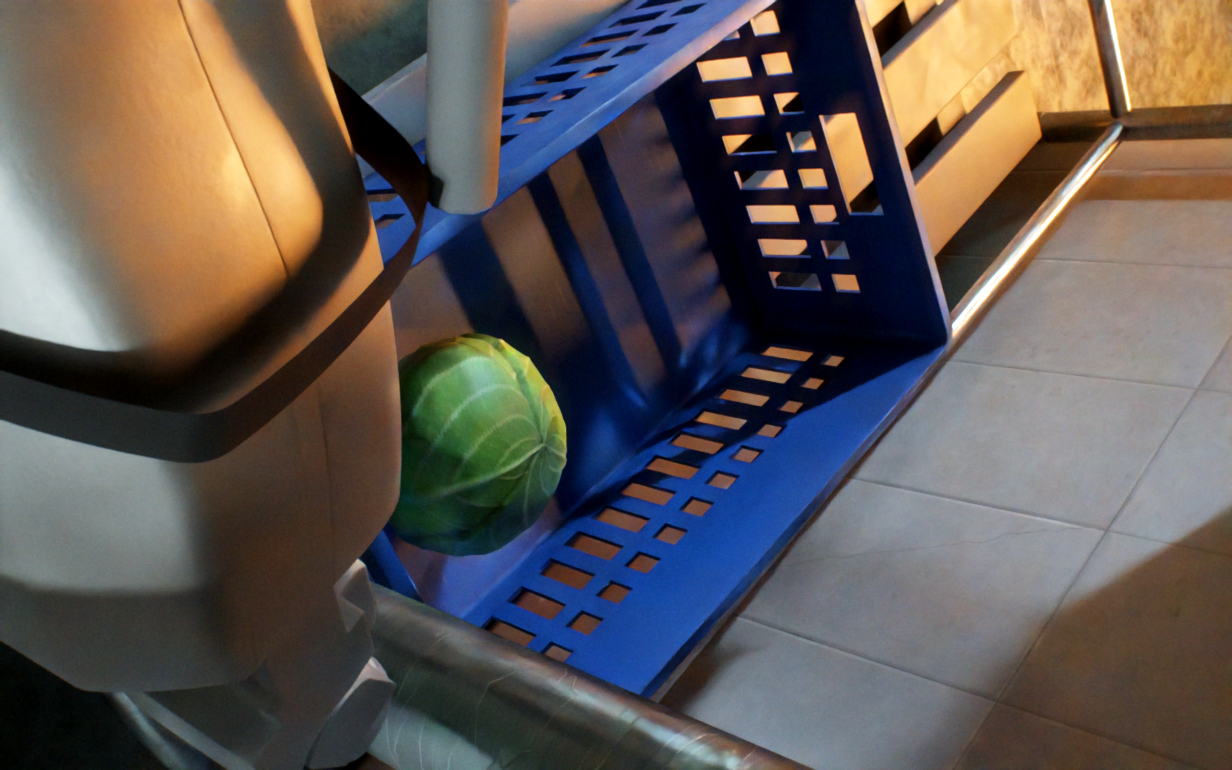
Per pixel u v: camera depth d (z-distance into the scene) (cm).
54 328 8.4
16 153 7.8
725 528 94.9
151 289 8.5
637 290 106.5
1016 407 125.3
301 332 9.9
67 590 10.5
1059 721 93.3
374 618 17.3
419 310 91.4
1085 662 96.8
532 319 98.8
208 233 8.8
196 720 14.5
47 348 8.5
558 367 101.3
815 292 111.8
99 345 8.5
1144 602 99.2
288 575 11.4
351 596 15.7
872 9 125.5
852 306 109.9
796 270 111.7
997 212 158.4
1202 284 129.8
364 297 9.6
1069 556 106.3
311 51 9.7
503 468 81.1
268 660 12.7
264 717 14.5
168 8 8.2
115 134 8.1
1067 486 113.3
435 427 79.5
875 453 128.2
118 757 90.2
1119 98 149.7
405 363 83.1
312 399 10.4
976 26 138.8
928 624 106.3
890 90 129.1
